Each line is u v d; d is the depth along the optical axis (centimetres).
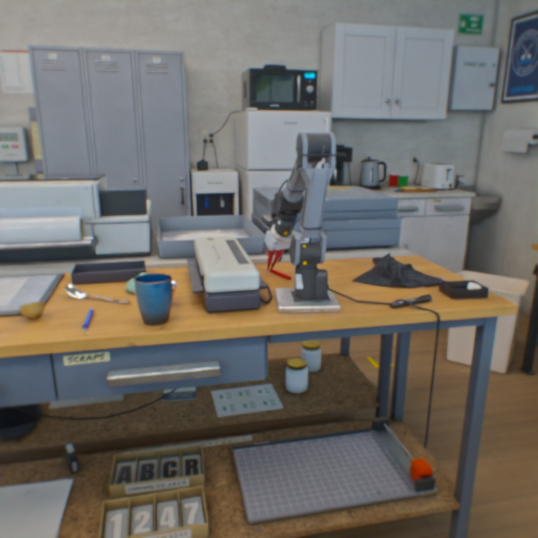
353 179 401.8
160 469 171.0
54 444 186.4
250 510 150.7
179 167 325.5
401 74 355.9
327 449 179.7
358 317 125.6
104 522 147.4
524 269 375.0
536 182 357.8
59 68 294.0
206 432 226.3
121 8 331.6
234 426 231.0
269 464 171.4
